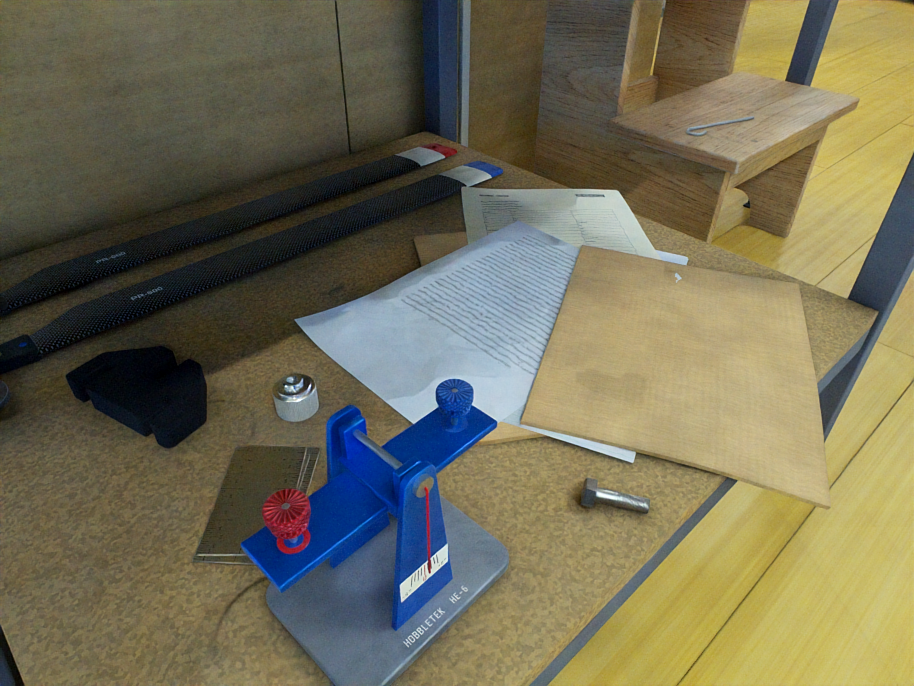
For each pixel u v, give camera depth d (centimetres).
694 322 57.9
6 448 45.8
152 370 50.4
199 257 67.2
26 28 61.3
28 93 63.8
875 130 165.0
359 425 31.8
